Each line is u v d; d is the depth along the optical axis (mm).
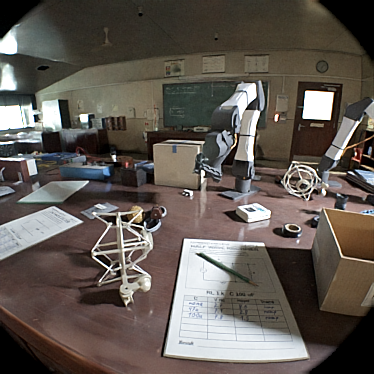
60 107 6867
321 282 342
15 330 348
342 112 4703
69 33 3612
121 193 869
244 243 514
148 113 6321
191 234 562
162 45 4744
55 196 822
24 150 5372
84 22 3220
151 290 376
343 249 442
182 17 3274
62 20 3003
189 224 614
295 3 2479
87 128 6813
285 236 542
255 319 308
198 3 2787
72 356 251
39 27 3078
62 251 484
